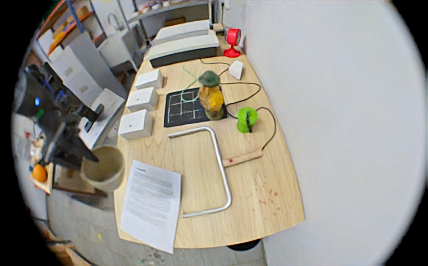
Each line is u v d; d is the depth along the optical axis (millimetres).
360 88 116
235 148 396
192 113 454
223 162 353
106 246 598
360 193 116
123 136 375
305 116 288
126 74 1840
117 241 679
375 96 89
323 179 229
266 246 663
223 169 352
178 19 1202
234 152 390
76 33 658
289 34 254
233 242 264
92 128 443
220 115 438
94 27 811
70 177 753
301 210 294
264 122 438
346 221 130
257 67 534
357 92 124
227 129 427
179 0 1044
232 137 413
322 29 148
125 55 1099
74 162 122
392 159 60
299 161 336
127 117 386
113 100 520
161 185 340
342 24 98
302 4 157
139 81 475
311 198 270
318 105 233
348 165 157
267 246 641
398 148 51
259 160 377
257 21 393
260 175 355
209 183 348
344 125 166
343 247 104
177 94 499
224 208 304
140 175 351
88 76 695
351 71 124
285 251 376
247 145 400
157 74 487
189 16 1306
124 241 700
